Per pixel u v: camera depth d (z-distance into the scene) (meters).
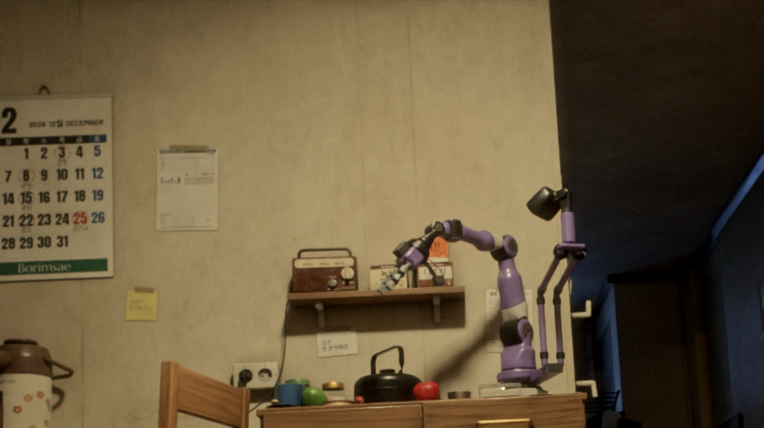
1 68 3.229
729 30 4.164
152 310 3.155
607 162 5.412
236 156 3.231
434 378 3.174
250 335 3.163
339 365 3.165
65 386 3.115
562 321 3.216
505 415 2.720
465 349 3.190
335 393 3.153
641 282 7.468
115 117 3.228
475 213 3.246
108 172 3.198
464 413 2.716
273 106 3.257
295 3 3.304
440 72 3.299
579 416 2.730
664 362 7.402
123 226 3.186
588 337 8.410
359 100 3.274
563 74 4.443
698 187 5.840
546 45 3.328
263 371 3.126
